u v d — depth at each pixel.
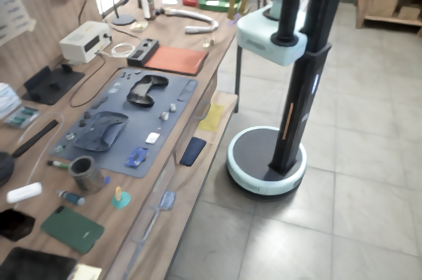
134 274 1.129
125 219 0.665
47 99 0.955
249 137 1.597
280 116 2.013
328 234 1.422
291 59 0.914
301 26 0.960
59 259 0.592
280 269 1.307
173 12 1.385
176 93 0.981
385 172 1.683
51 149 0.807
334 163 1.729
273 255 1.351
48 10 1.060
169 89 0.996
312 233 1.426
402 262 1.328
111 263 0.603
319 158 1.755
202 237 1.411
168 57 1.125
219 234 1.421
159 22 1.355
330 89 2.229
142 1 1.298
